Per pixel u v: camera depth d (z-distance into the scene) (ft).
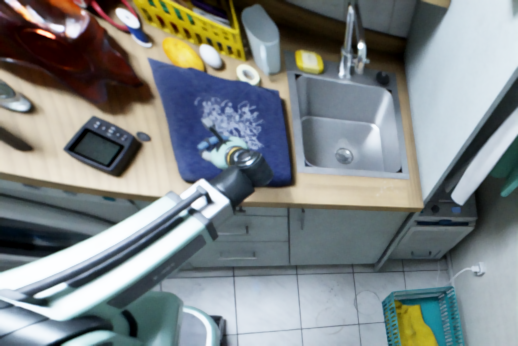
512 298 5.682
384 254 6.382
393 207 4.372
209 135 3.628
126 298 2.418
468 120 3.311
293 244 5.477
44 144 3.424
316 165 4.755
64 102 3.523
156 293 2.848
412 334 7.028
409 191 4.458
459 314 7.472
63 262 2.262
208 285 6.220
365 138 5.054
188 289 6.115
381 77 4.549
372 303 7.099
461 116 3.427
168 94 3.597
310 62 4.209
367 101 4.737
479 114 3.129
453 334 7.061
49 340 2.164
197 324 5.309
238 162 2.726
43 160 3.398
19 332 2.147
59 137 3.458
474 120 3.213
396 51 4.687
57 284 2.173
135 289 2.413
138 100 3.678
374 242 5.813
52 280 2.159
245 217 4.451
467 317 7.148
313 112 4.792
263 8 4.147
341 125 4.969
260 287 6.483
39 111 3.467
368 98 4.692
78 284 2.250
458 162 4.358
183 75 3.646
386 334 7.076
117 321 2.591
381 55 4.656
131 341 2.556
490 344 6.406
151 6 3.728
